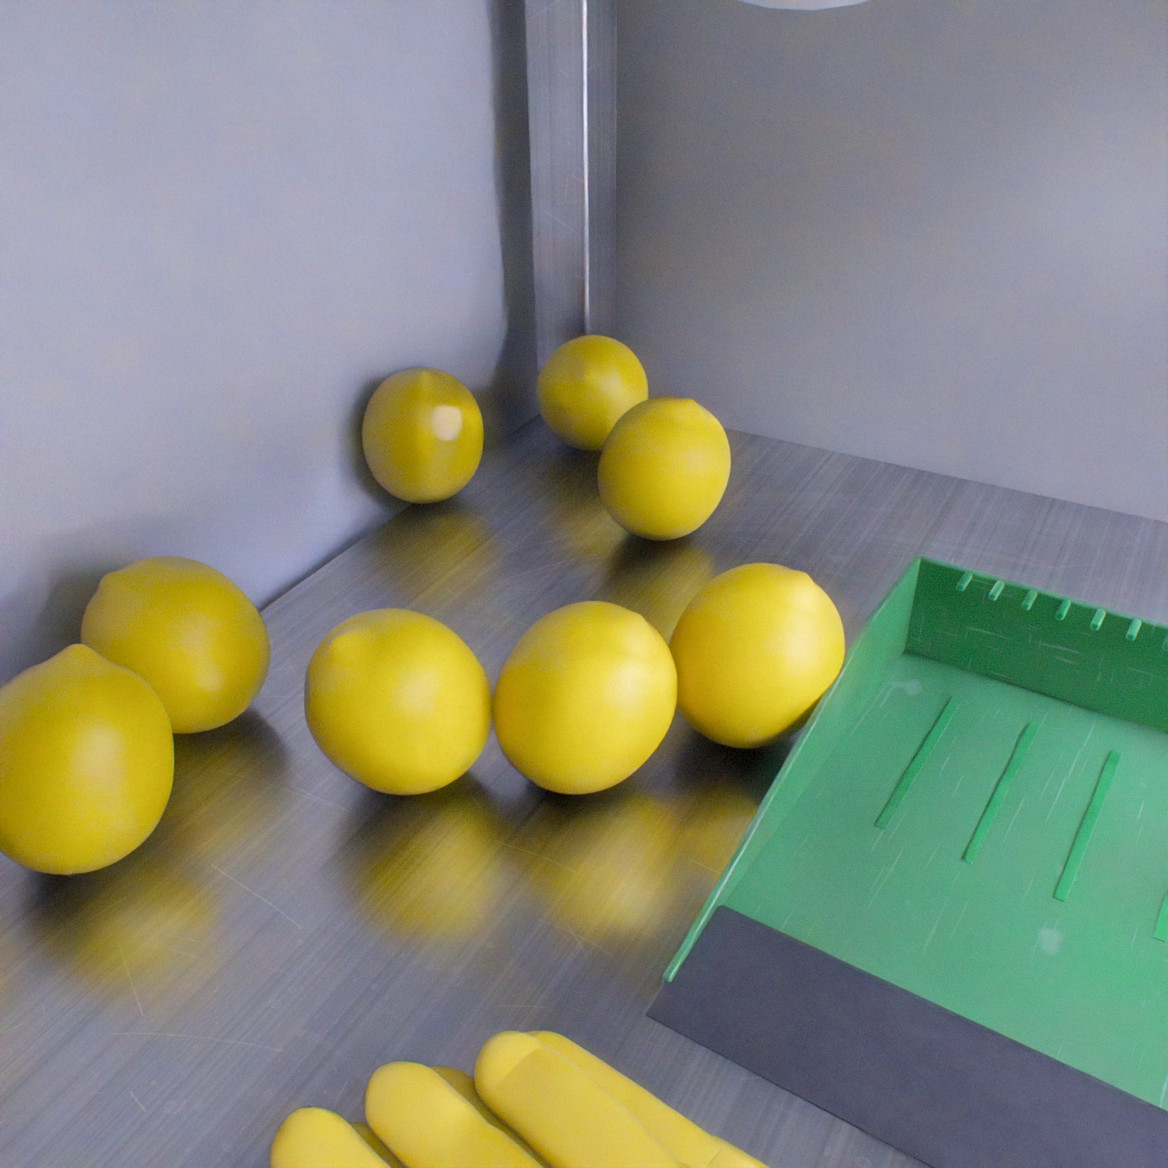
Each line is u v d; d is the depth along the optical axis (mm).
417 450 560
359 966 353
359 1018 337
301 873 385
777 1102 313
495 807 411
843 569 545
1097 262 558
